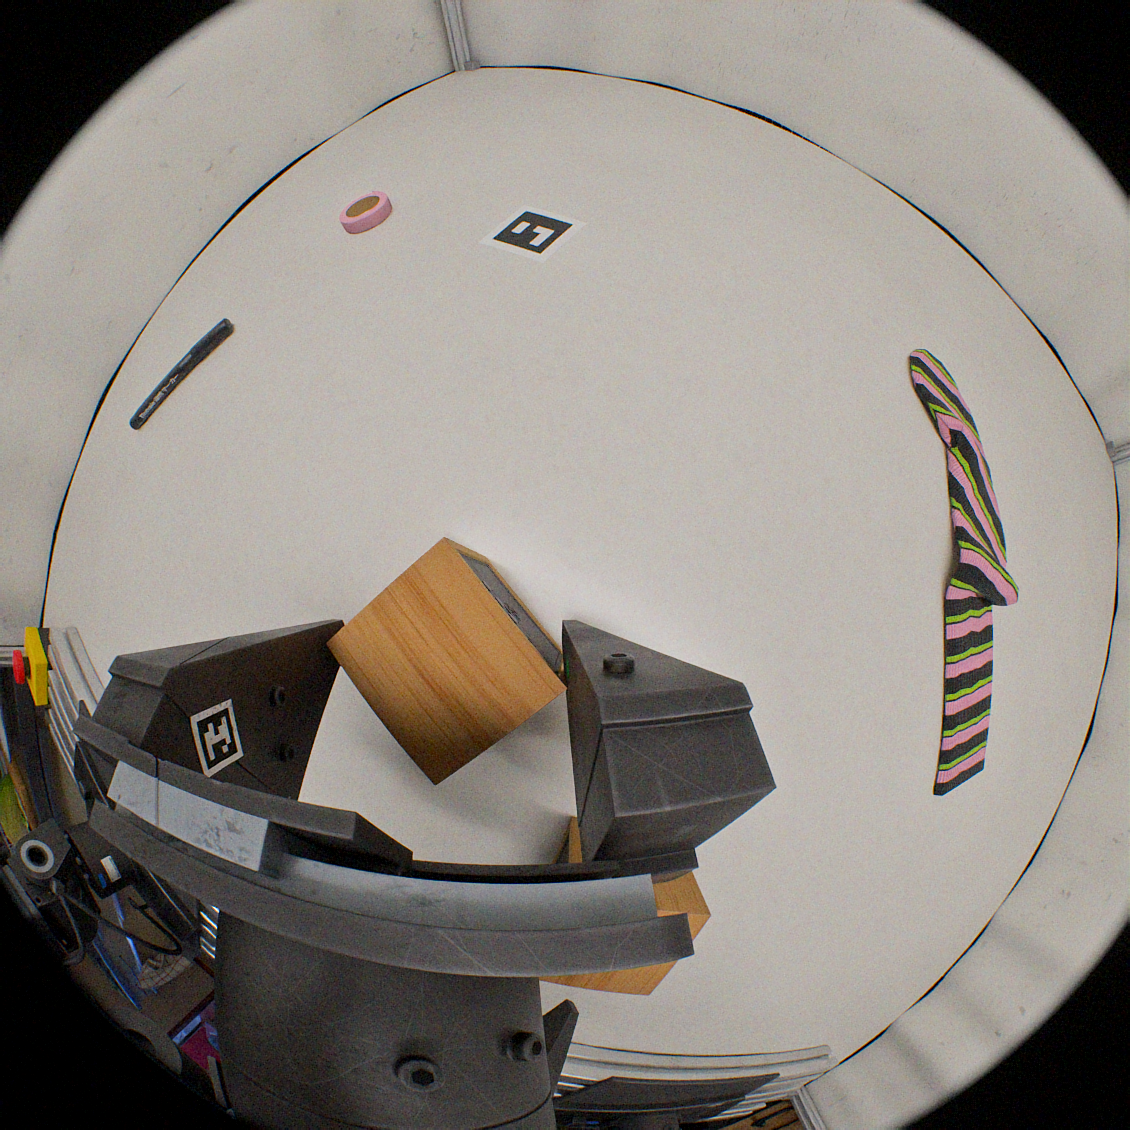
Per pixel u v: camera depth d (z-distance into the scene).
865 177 0.241
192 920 0.112
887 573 0.192
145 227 0.134
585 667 0.078
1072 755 0.169
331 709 0.184
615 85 0.255
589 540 0.194
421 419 0.201
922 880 0.167
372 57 0.168
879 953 0.158
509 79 0.260
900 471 0.199
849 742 0.182
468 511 0.195
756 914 0.170
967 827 0.170
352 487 0.197
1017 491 0.199
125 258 0.135
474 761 0.183
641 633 0.189
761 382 0.203
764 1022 0.152
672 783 0.050
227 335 0.212
